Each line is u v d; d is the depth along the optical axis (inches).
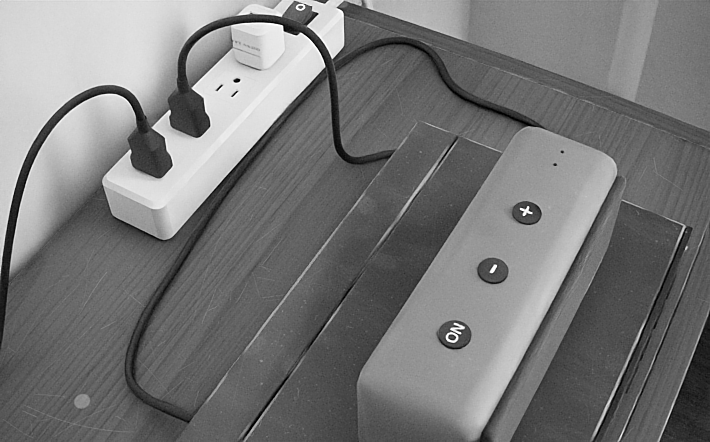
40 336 20.80
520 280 15.81
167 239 22.65
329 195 23.52
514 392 14.78
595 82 45.88
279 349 18.43
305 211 23.19
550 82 26.27
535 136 18.08
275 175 23.99
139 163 22.03
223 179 23.92
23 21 19.61
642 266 19.65
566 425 17.22
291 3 26.59
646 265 19.67
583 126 25.09
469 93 25.68
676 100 43.92
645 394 19.66
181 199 22.29
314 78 26.44
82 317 21.15
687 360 20.19
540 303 15.66
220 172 23.51
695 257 22.13
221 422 17.36
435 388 14.47
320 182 23.81
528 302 15.56
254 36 23.71
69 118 22.43
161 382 20.02
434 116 25.36
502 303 15.51
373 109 25.56
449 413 14.24
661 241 20.10
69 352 20.52
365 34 27.73
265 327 18.77
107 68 23.03
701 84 42.48
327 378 17.99
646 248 19.97
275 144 24.72
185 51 21.29
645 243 20.07
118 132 24.53
